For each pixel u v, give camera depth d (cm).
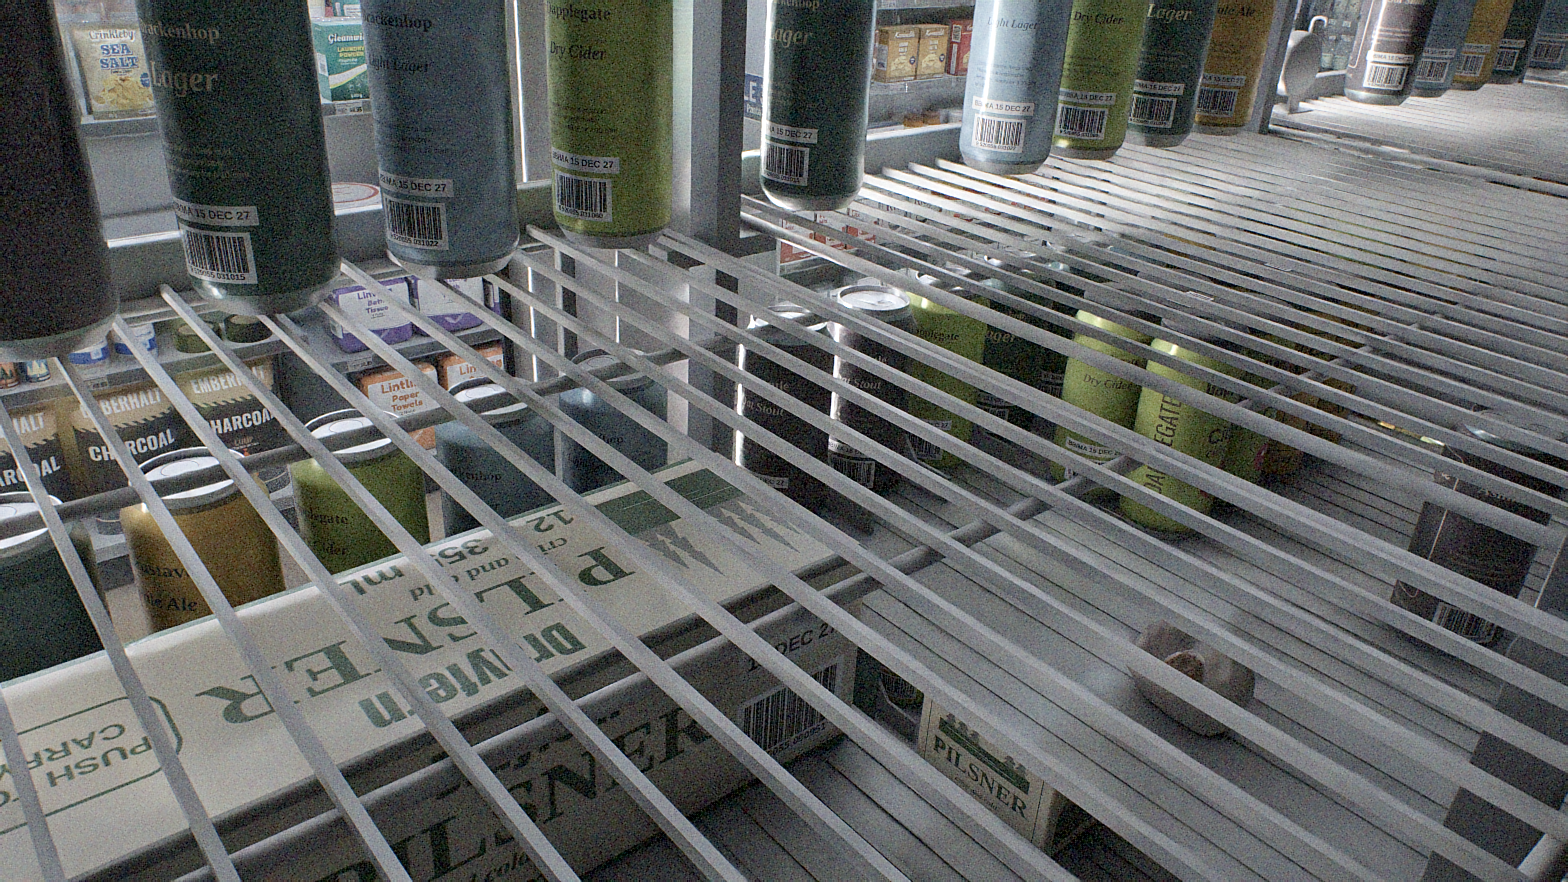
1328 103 117.0
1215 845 57.5
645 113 58.8
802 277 476.7
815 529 37.2
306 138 49.0
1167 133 91.7
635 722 51.3
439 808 45.6
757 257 418.2
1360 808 60.4
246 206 48.2
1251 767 62.8
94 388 281.2
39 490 36.8
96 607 31.4
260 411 309.1
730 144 65.8
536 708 47.1
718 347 52.8
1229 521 87.1
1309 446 46.1
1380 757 64.0
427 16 50.3
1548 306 61.6
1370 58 115.4
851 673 61.0
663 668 30.3
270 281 49.9
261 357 310.0
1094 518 38.8
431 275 56.3
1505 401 49.1
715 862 24.5
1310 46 108.3
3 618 48.8
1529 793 39.4
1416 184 85.9
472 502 37.5
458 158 53.4
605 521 36.8
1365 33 115.4
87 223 45.3
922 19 465.4
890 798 59.4
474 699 45.9
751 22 387.3
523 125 72.7
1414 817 26.7
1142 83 90.7
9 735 26.9
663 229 63.2
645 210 61.1
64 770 41.4
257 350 303.9
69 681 45.7
